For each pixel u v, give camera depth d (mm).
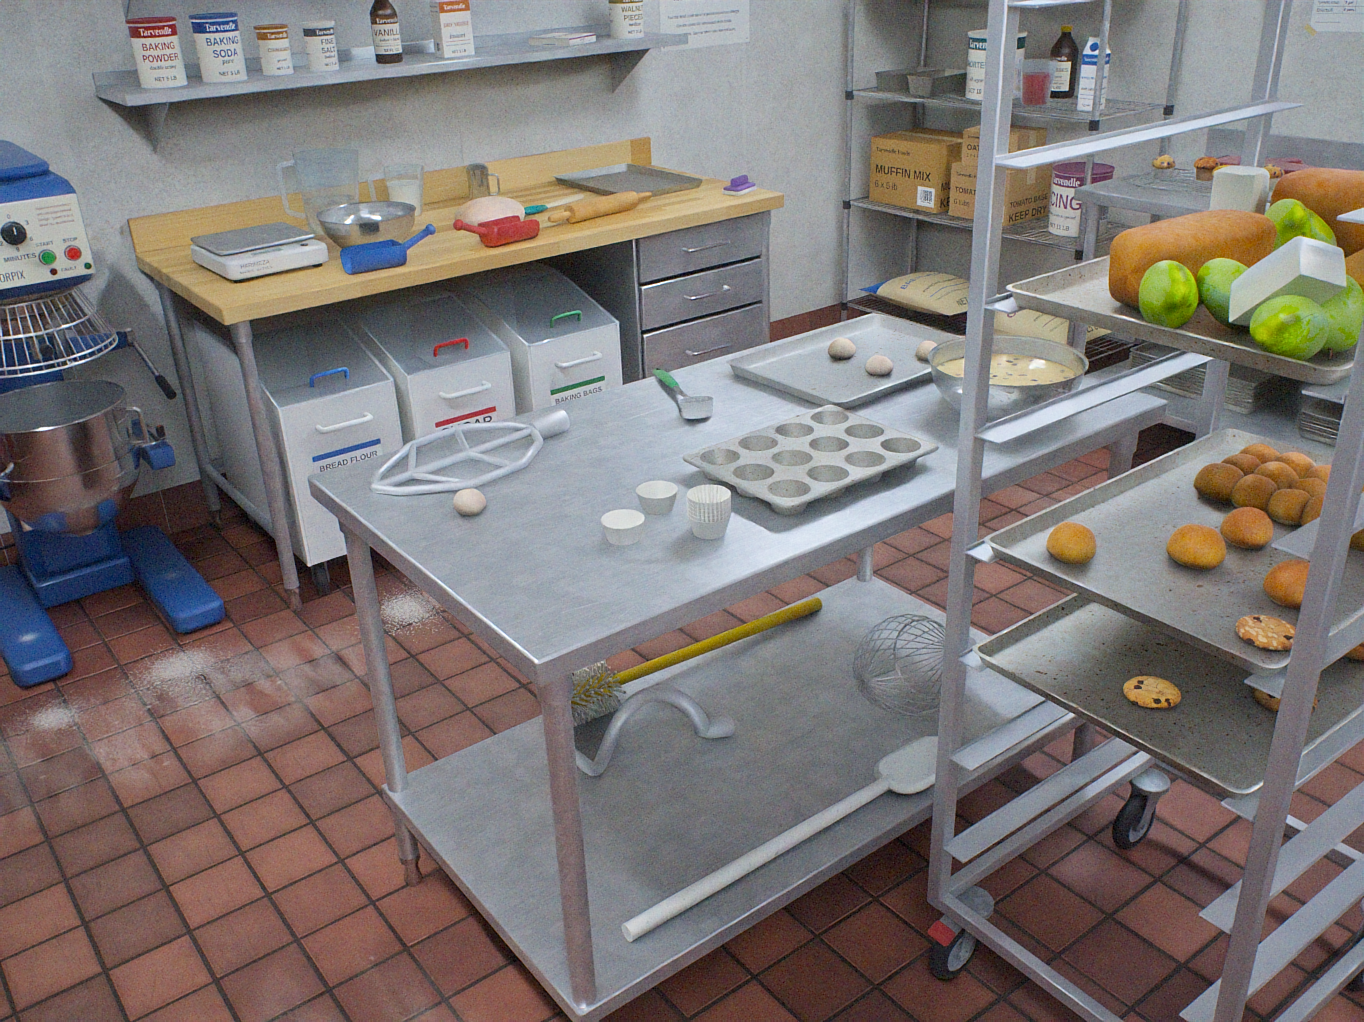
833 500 1945
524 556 1812
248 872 2532
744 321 4146
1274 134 4104
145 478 3859
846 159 5100
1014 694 2587
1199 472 1975
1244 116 1833
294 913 2422
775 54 4798
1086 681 1854
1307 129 4062
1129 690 1809
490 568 1783
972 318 1699
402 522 1929
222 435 3795
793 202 5107
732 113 4766
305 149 3822
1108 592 1716
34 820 2705
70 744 2953
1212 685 1834
